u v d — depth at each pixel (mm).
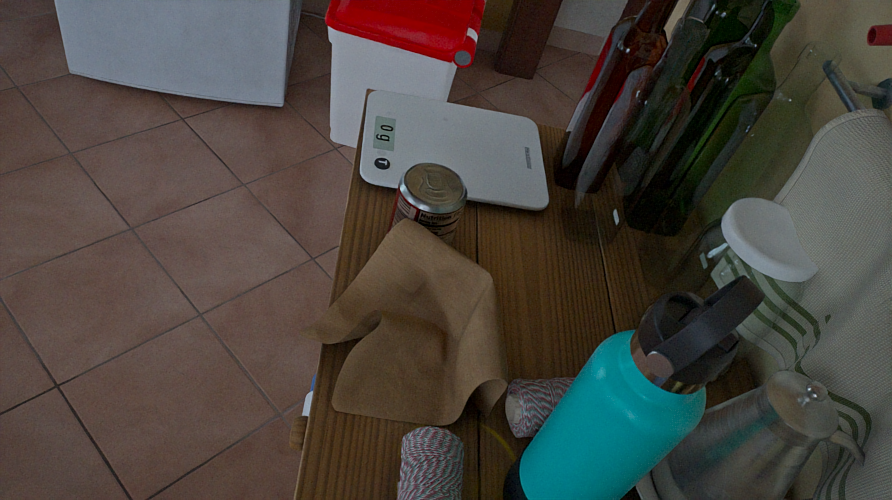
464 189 657
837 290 556
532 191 790
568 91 2494
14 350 1377
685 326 367
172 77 1896
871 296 489
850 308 513
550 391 574
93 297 1496
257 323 1546
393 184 745
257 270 1644
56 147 1756
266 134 1970
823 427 477
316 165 1932
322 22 2423
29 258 1524
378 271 650
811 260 569
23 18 2062
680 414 393
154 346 1452
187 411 1375
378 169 754
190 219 1700
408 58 1757
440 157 792
